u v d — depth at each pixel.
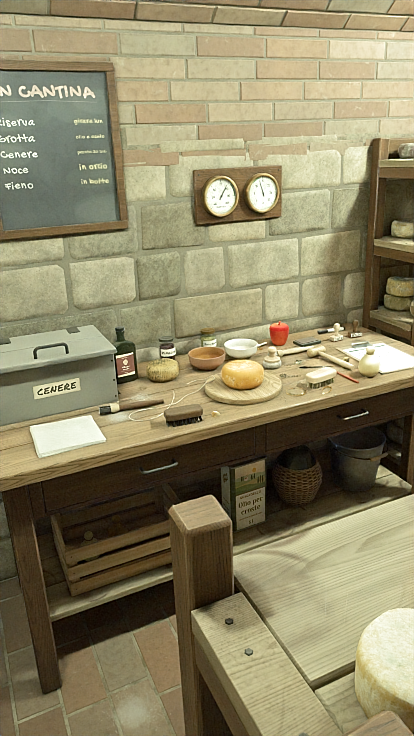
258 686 0.495
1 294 2.085
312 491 2.417
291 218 2.492
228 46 2.153
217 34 2.127
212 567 0.577
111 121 2.045
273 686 0.495
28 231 2.041
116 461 1.725
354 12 2.265
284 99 2.314
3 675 2.012
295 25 2.230
